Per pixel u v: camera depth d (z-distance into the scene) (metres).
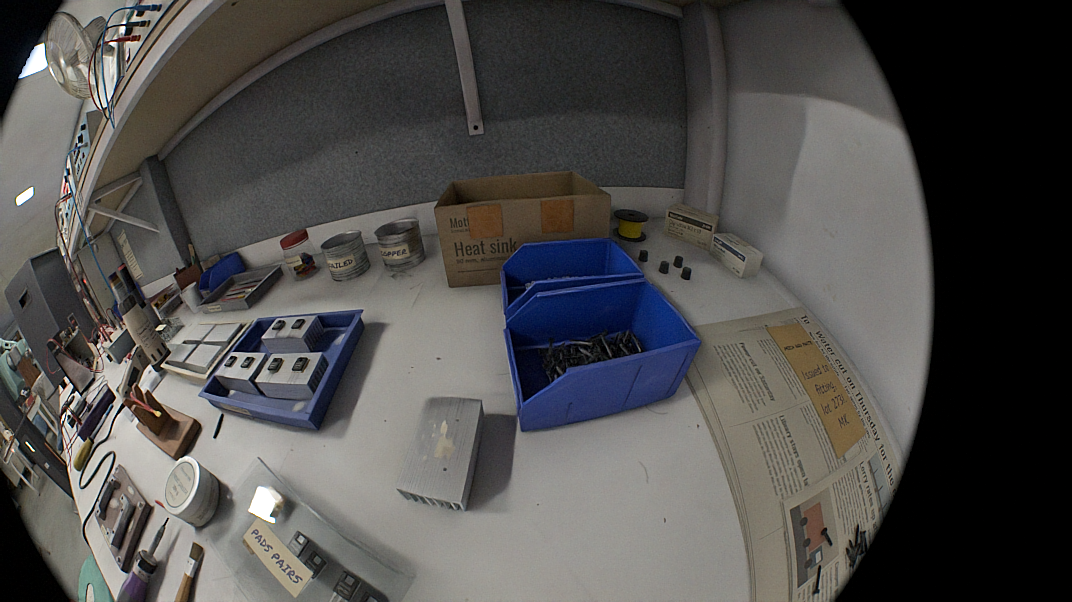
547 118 0.498
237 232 0.713
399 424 0.249
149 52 0.121
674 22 0.287
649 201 0.555
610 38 0.365
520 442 0.214
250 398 0.290
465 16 0.387
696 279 0.342
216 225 0.702
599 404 0.200
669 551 0.098
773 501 0.071
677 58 0.342
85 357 0.391
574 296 0.264
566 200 0.340
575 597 0.098
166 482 0.140
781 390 0.140
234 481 0.191
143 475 0.162
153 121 0.321
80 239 0.450
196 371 0.331
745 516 0.081
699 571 0.072
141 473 0.163
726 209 0.418
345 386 0.300
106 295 0.737
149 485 0.153
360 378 0.309
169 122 0.393
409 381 0.295
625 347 0.248
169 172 0.584
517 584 0.117
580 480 0.172
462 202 0.555
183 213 0.678
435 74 0.468
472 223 0.377
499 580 0.122
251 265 0.774
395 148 0.566
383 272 0.538
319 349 0.359
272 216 0.677
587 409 0.204
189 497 0.135
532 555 0.133
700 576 0.068
